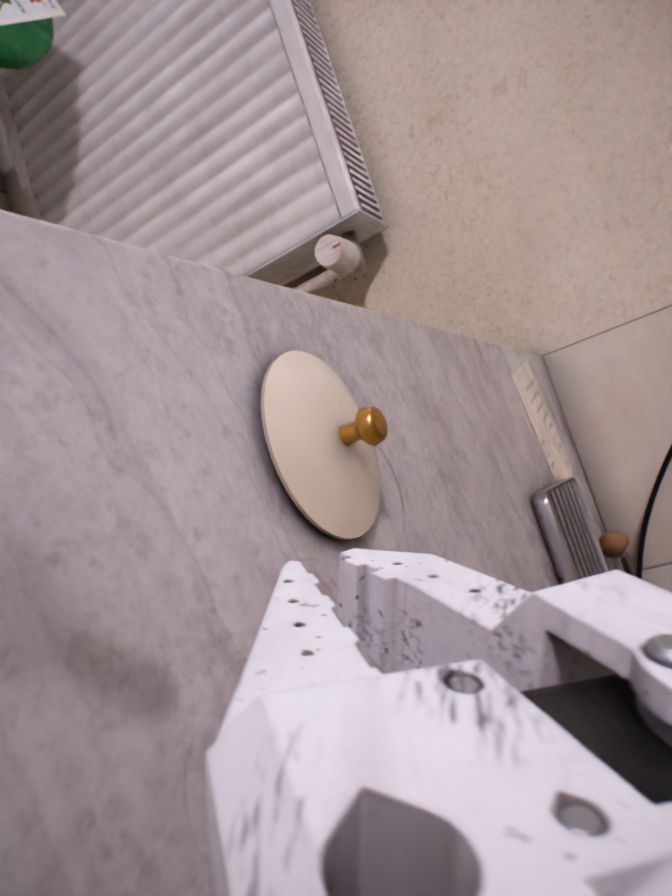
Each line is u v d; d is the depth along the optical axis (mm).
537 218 881
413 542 383
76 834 169
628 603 86
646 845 52
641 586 92
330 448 307
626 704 77
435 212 949
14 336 202
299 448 292
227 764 67
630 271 829
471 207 923
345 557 138
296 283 1069
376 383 412
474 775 60
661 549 828
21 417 194
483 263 919
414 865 57
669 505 821
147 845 184
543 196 876
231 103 962
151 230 1049
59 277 224
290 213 922
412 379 466
